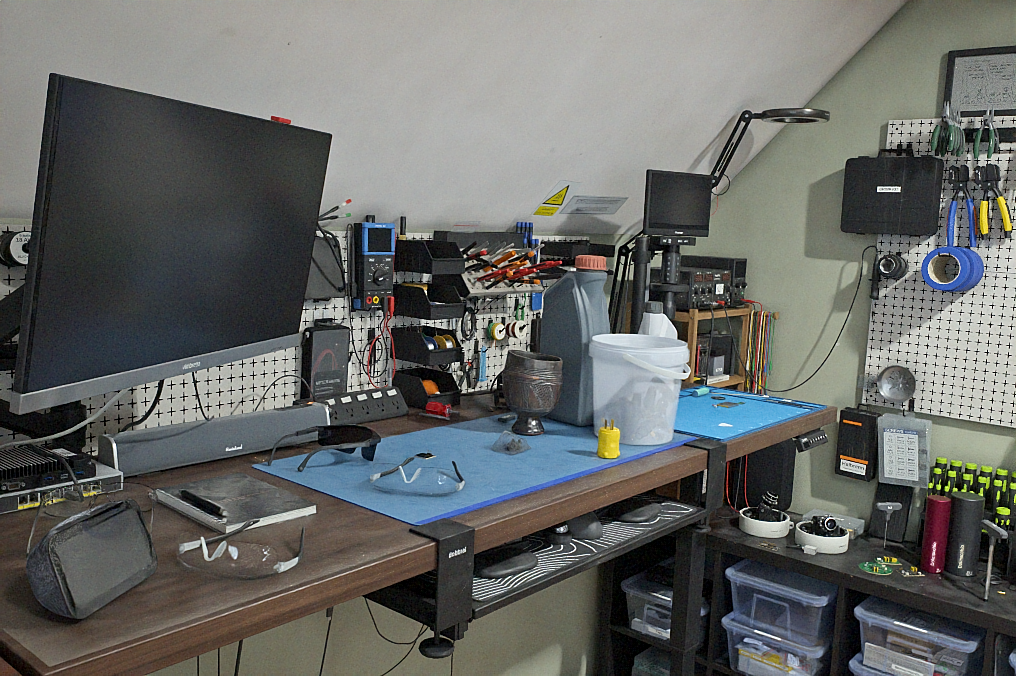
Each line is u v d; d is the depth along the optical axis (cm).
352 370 203.9
